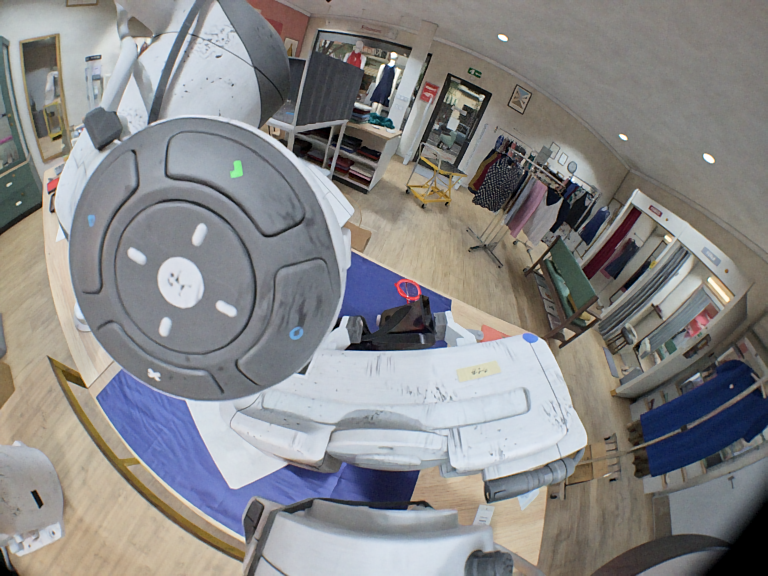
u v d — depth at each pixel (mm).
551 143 3273
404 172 4035
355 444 56
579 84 1647
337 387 95
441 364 98
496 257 2504
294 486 150
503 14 1365
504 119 3542
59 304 145
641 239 1650
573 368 1285
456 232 2793
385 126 2771
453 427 62
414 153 4734
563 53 1312
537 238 1797
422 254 2191
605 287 2499
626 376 985
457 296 1834
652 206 1250
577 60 1219
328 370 107
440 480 180
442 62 3467
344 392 91
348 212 199
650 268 1118
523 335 98
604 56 795
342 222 193
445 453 52
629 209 1796
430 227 2678
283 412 81
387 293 513
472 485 165
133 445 90
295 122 1432
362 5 2662
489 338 460
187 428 161
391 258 2008
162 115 58
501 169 1956
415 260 2083
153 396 170
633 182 2236
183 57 56
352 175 2777
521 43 1767
